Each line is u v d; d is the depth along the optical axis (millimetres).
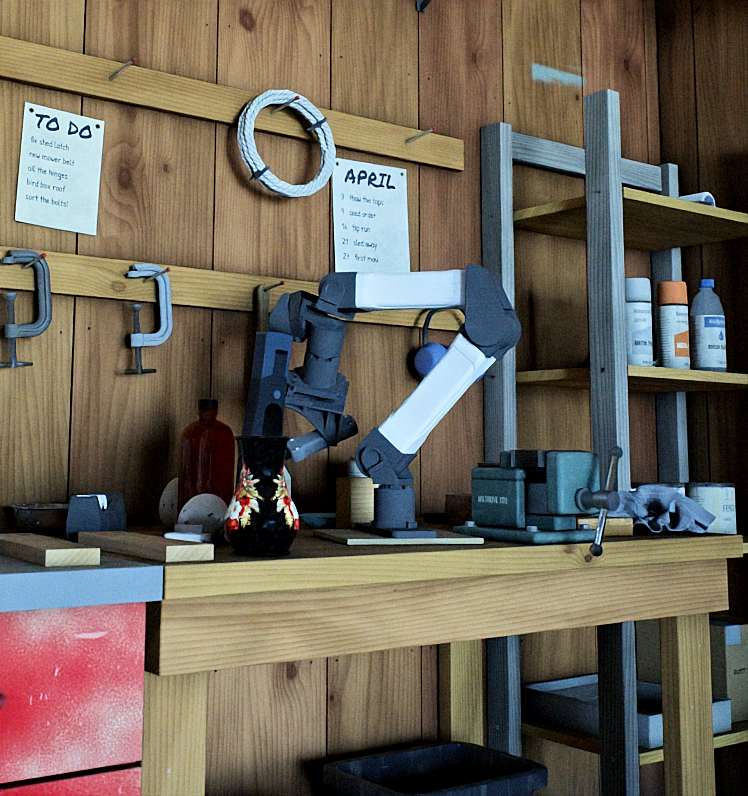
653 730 2221
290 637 1426
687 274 2904
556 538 1692
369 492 1916
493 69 2666
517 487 1750
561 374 2408
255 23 2281
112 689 1281
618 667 2182
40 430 1932
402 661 2329
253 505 1438
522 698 2473
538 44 2767
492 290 1682
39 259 1863
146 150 2106
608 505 1645
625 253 2876
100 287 2000
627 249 2882
